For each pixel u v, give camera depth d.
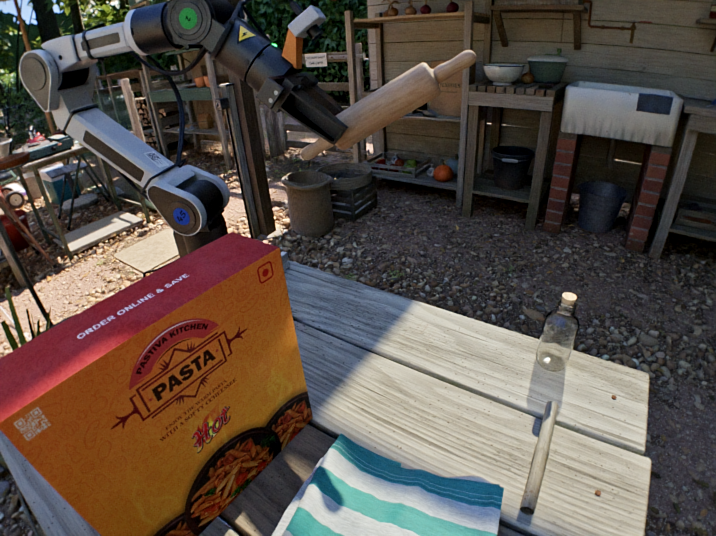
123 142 0.511
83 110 0.498
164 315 0.236
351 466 0.346
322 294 0.621
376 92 0.430
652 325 1.583
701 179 2.181
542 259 2.128
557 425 0.394
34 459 0.180
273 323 0.324
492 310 1.761
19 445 0.172
